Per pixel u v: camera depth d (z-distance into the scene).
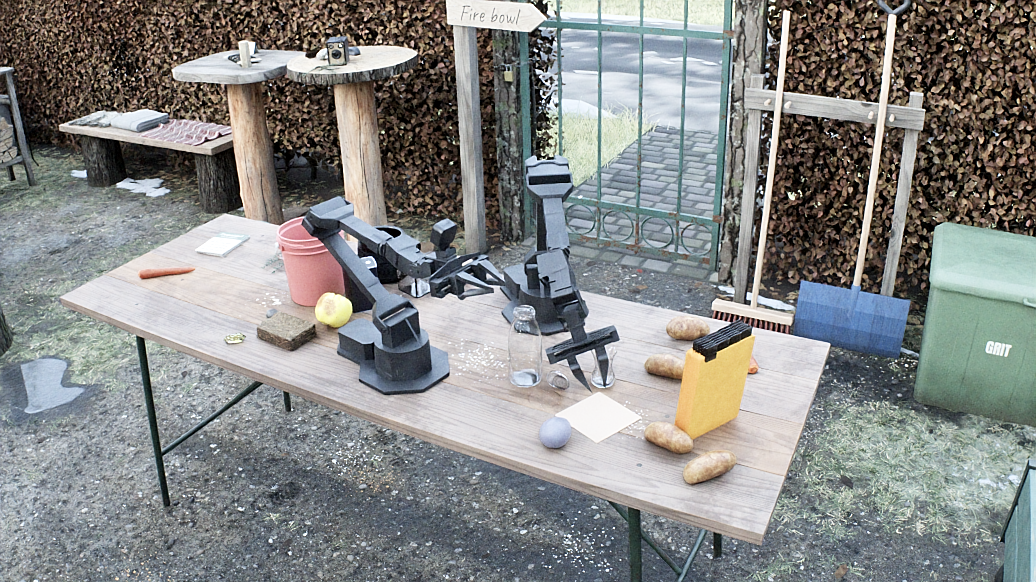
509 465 1.593
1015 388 2.597
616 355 1.905
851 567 2.155
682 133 3.647
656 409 1.702
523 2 3.796
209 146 4.679
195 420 2.998
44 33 6.555
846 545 2.236
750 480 1.475
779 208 3.602
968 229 2.885
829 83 3.287
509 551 2.338
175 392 3.174
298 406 3.065
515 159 4.129
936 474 2.466
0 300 3.975
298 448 2.830
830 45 3.403
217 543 2.400
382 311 1.827
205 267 2.455
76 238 4.691
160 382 3.243
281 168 5.269
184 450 2.830
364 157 3.947
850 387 2.963
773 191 3.665
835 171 3.603
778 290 3.693
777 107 3.105
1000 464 2.452
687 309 3.593
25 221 5.000
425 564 2.305
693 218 3.771
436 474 2.677
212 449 2.834
